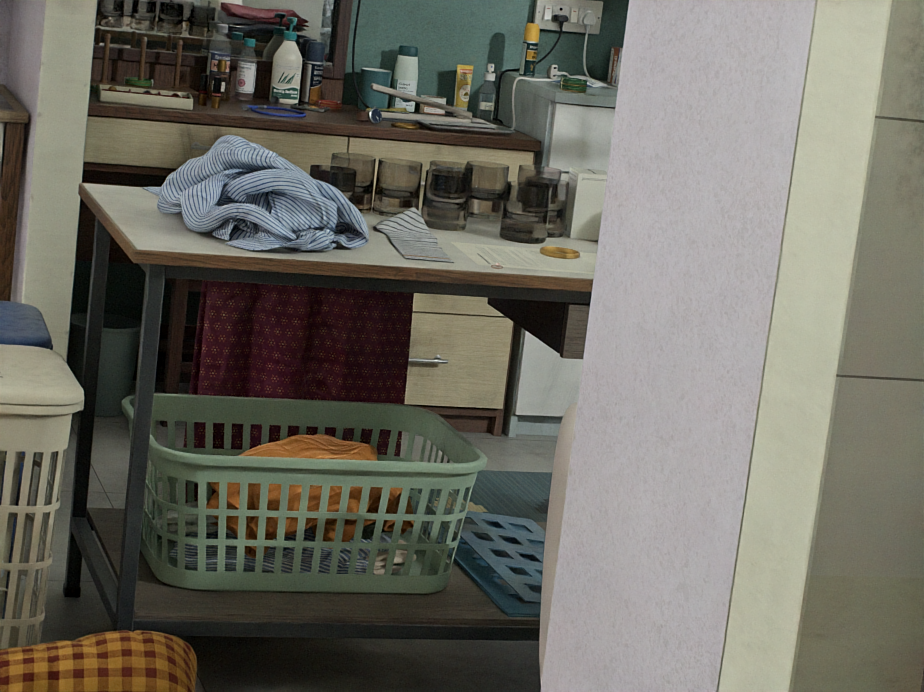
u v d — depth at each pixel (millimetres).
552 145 5669
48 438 3535
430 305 5672
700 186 2081
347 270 3619
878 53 1769
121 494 4916
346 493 3836
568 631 2340
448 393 5735
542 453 5698
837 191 1823
